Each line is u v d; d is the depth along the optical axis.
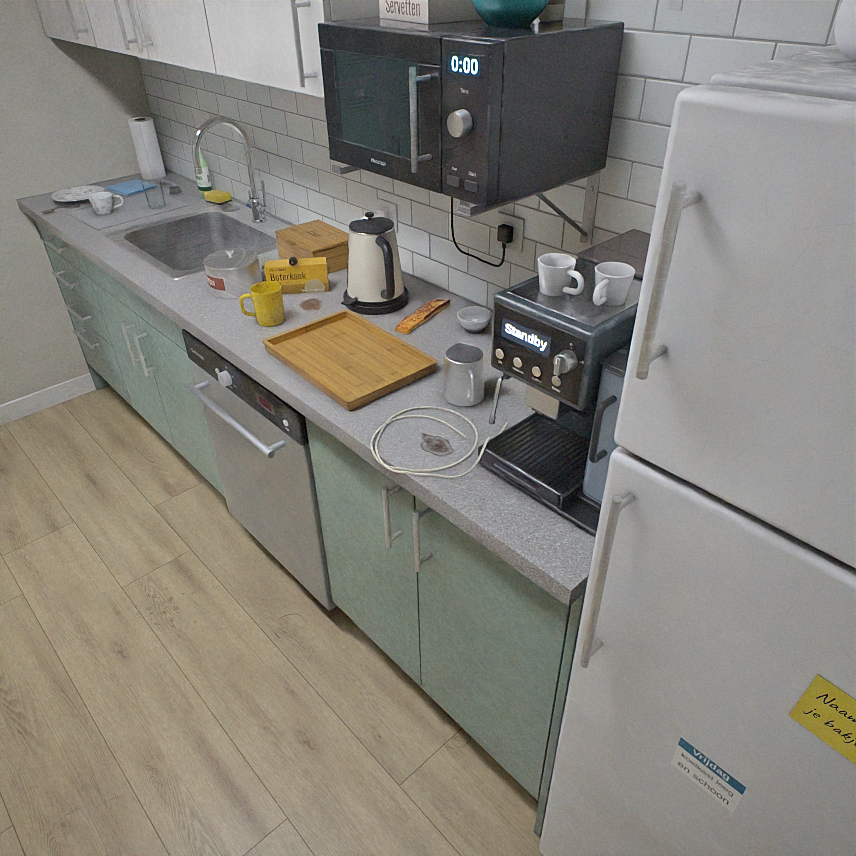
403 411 1.439
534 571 1.096
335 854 1.579
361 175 2.005
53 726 1.848
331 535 1.786
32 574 2.295
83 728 1.842
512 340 1.107
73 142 2.740
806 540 0.709
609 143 1.371
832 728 0.781
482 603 1.344
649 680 0.993
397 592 1.624
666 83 1.238
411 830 1.619
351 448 1.401
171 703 1.898
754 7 1.086
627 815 1.192
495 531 1.151
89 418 3.041
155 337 2.211
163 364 2.268
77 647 2.054
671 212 0.623
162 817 1.652
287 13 1.434
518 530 1.152
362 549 1.673
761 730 0.868
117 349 2.634
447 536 1.338
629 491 0.867
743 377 0.685
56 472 2.734
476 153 1.146
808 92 0.597
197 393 1.913
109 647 2.052
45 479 2.700
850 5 0.656
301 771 1.738
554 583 1.069
